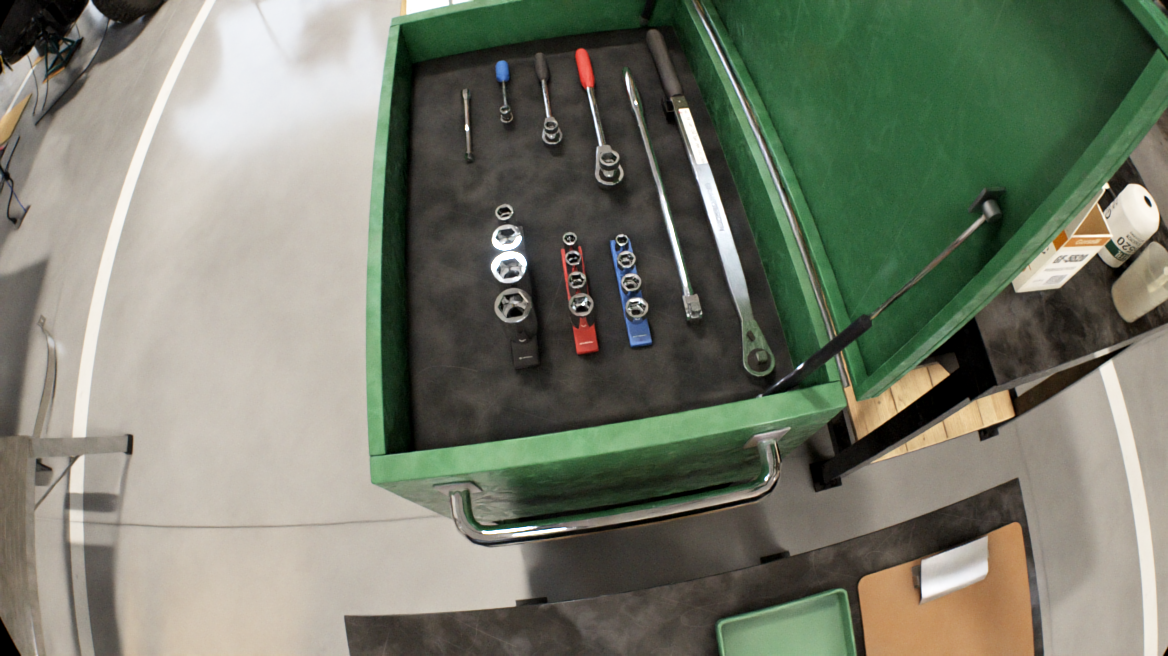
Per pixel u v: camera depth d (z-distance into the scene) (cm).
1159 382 150.7
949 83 37.0
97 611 131.0
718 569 141.4
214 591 138.6
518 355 73.3
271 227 190.9
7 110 276.2
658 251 79.4
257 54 237.6
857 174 55.3
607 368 73.0
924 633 48.0
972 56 33.2
